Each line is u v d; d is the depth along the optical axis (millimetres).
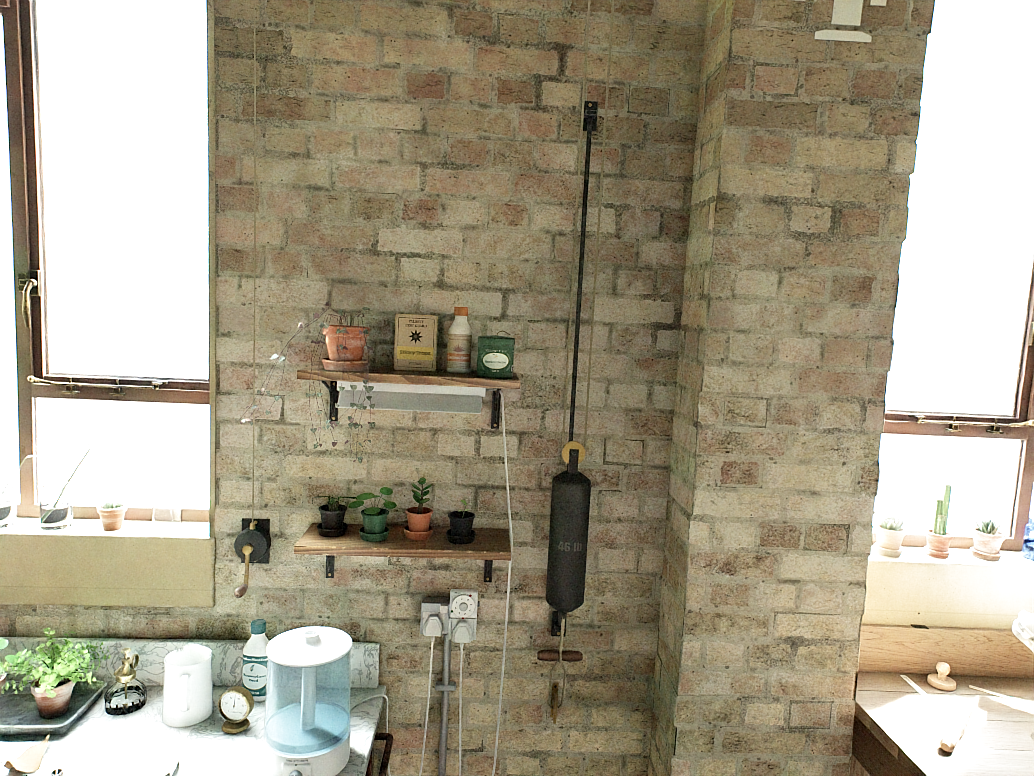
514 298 1870
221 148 1794
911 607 2016
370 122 1806
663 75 1824
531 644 1985
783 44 1615
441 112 1809
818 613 1778
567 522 1805
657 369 1912
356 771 1599
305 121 1797
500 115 1818
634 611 1989
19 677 1885
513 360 1767
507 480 1821
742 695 1793
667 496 1955
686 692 1782
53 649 1771
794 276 1672
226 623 1934
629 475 1941
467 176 1829
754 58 1618
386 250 1843
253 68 1775
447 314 1869
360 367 1711
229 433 1877
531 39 1802
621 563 1971
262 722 1765
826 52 1624
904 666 2016
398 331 1789
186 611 1926
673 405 1925
